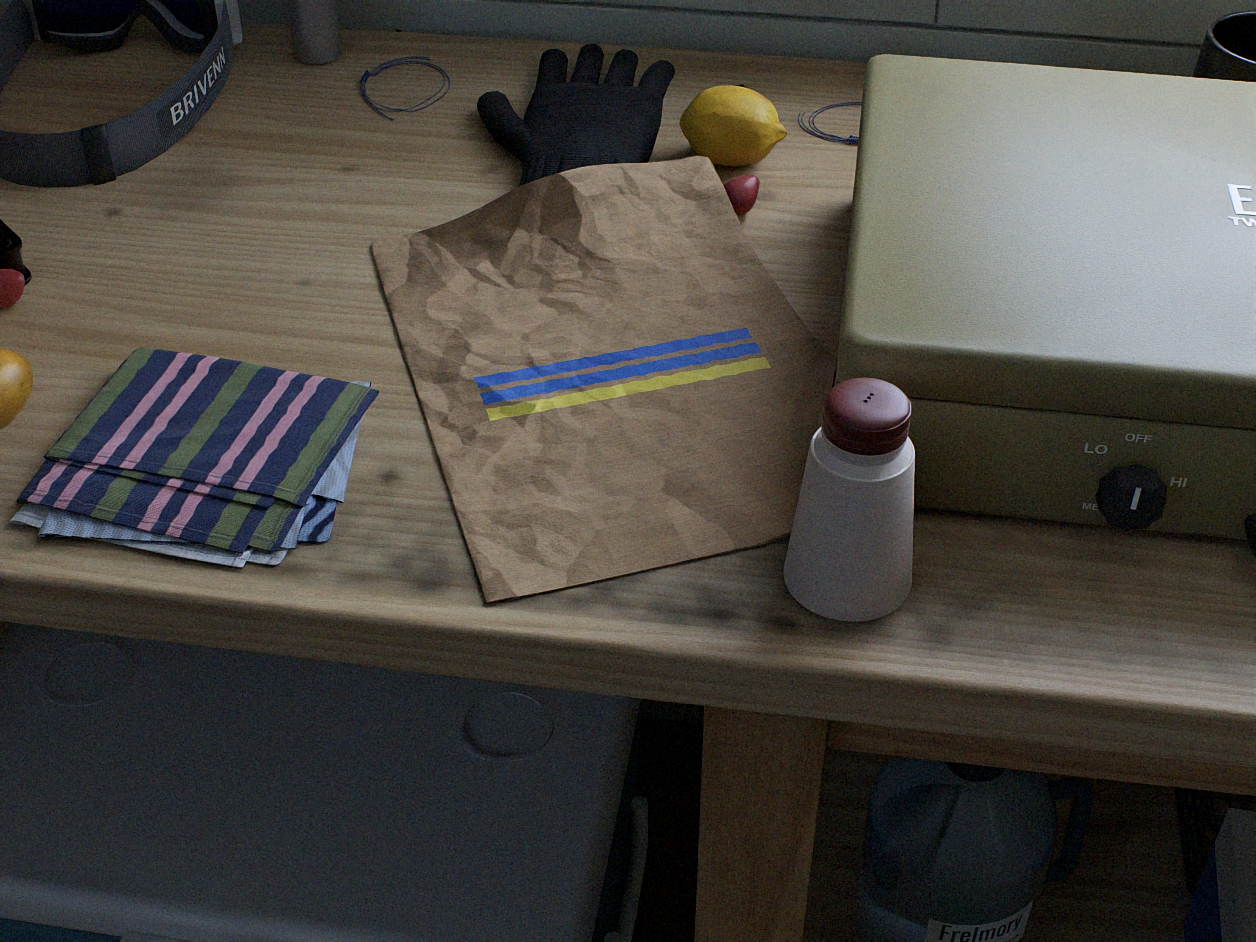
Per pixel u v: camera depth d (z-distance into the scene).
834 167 1.065
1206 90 0.929
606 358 0.894
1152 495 0.727
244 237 0.999
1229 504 0.753
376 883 1.269
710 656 0.720
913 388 0.739
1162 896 1.431
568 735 1.389
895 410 0.681
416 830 1.310
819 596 0.731
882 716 0.726
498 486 0.808
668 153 1.081
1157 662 0.715
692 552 0.770
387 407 0.862
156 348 0.906
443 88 1.158
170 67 1.189
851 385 0.694
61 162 1.037
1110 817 1.501
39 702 1.418
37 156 1.033
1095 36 1.175
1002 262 0.782
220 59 1.132
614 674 0.736
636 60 1.165
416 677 1.442
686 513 0.792
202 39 1.176
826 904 1.428
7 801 1.331
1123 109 0.909
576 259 0.968
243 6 1.268
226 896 1.259
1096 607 0.742
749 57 1.196
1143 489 0.726
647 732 1.745
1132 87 0.931
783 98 1.144
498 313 0.929
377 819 1.319
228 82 1.168
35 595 0.766
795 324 0.917
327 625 0.745
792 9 1.199
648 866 1.706
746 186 1.001
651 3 1.214
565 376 0.881
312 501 0.796
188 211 1.024
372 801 1.333
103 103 1.144
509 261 0.969
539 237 0.976
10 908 1.276
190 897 1.258
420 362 0.890
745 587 0.754
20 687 1.432
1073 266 0.779
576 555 0.769
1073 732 0.713
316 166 1.069
